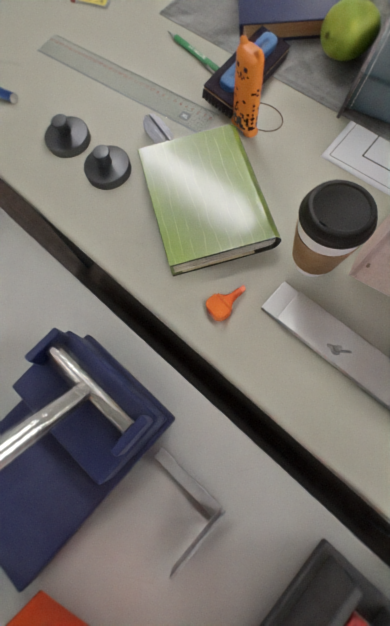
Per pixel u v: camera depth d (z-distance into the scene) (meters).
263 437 1.032
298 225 0.323
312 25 0.487
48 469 0.338
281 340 0.370
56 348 0.303
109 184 0.440
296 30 0.493
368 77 0.401
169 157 0.421
